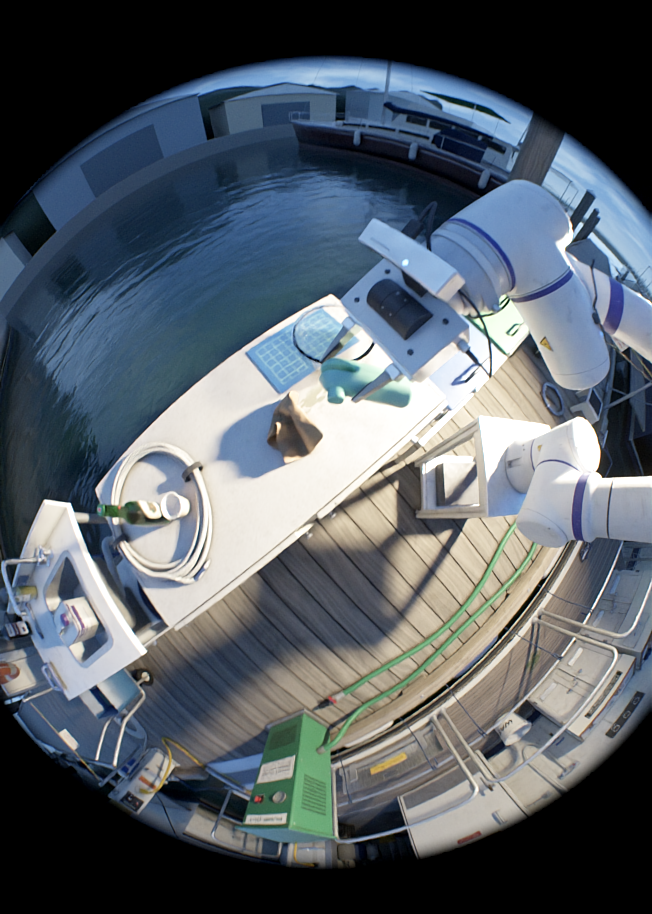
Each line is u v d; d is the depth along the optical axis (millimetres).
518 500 667
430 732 924
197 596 507
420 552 1299
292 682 1119
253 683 1106
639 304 88
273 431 543
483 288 161
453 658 1082
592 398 1304
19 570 320
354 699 1092
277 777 494
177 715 977
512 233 115
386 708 1012
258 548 537
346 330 254
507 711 981
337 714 1061
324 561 1287
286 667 1148
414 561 1288
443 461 1252
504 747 741
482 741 899
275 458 580
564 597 1194
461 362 781
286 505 559
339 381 262
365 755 945
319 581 1263
